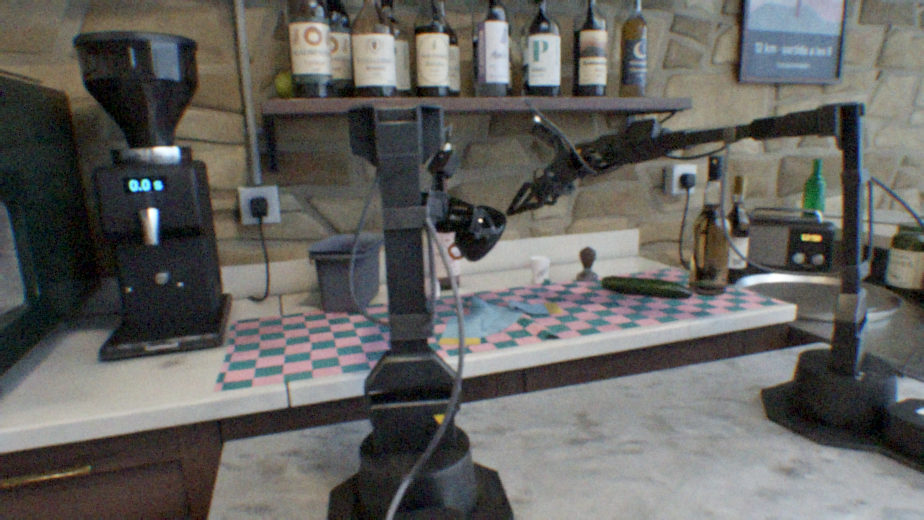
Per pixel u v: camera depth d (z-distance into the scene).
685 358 1.109
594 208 1.620
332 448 0.769
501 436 0.789
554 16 1.458
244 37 1.209
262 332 1.084
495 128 1.473
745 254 1.529
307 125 1.314
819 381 0.770
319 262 1.158
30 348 0.841
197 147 1.258
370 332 1.068
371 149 0.574
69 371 0.917
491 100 1.194
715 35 1.640
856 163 0.724
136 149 0.990
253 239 1.340
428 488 0.565
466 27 1.391
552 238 1.562
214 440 0.838
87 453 0.782
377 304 1.248
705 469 0.695
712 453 0.729
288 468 0.724
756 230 1.611
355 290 1.170
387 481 0.566
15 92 0.873
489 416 0.847
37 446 0.743
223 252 1.315
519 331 1.051
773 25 1.671
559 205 1.575
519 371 0.988
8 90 0.849
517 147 1.502
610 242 1.627
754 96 1.724
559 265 1.573
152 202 0.984
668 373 0.977
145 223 0.959
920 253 1.315
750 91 1.714
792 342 1.187
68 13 1.124
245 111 1.246
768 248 1.602
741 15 1.632
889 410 0.712
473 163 1.470
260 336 1.062
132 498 0.823
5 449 0.730
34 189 0.914
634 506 0.630
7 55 1.105
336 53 1.203
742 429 0.785
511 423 0.824
